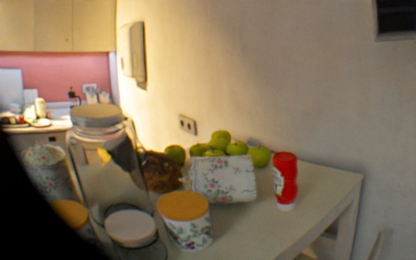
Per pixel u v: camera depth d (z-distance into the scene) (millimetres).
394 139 622
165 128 1426
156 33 1487
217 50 1102
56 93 1724
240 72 1009
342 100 737
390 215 582
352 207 598
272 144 895
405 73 624
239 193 496
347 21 742
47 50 1506
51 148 381
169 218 330
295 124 837
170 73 1366
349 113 719
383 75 664
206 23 1157
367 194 646
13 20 1261
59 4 1628
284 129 864
